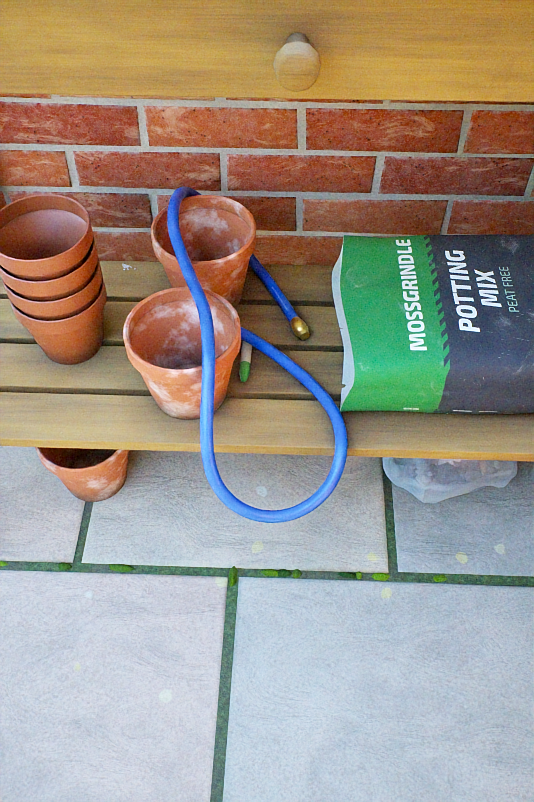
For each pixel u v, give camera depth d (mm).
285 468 1279
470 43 535
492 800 985
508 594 1148
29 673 1084
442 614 1130
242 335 1082
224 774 1008
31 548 1195
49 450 1202
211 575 1172
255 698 1062
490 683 1071
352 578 1168
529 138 1121
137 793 993
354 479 1265
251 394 1060
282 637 1112
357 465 1281
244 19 528
